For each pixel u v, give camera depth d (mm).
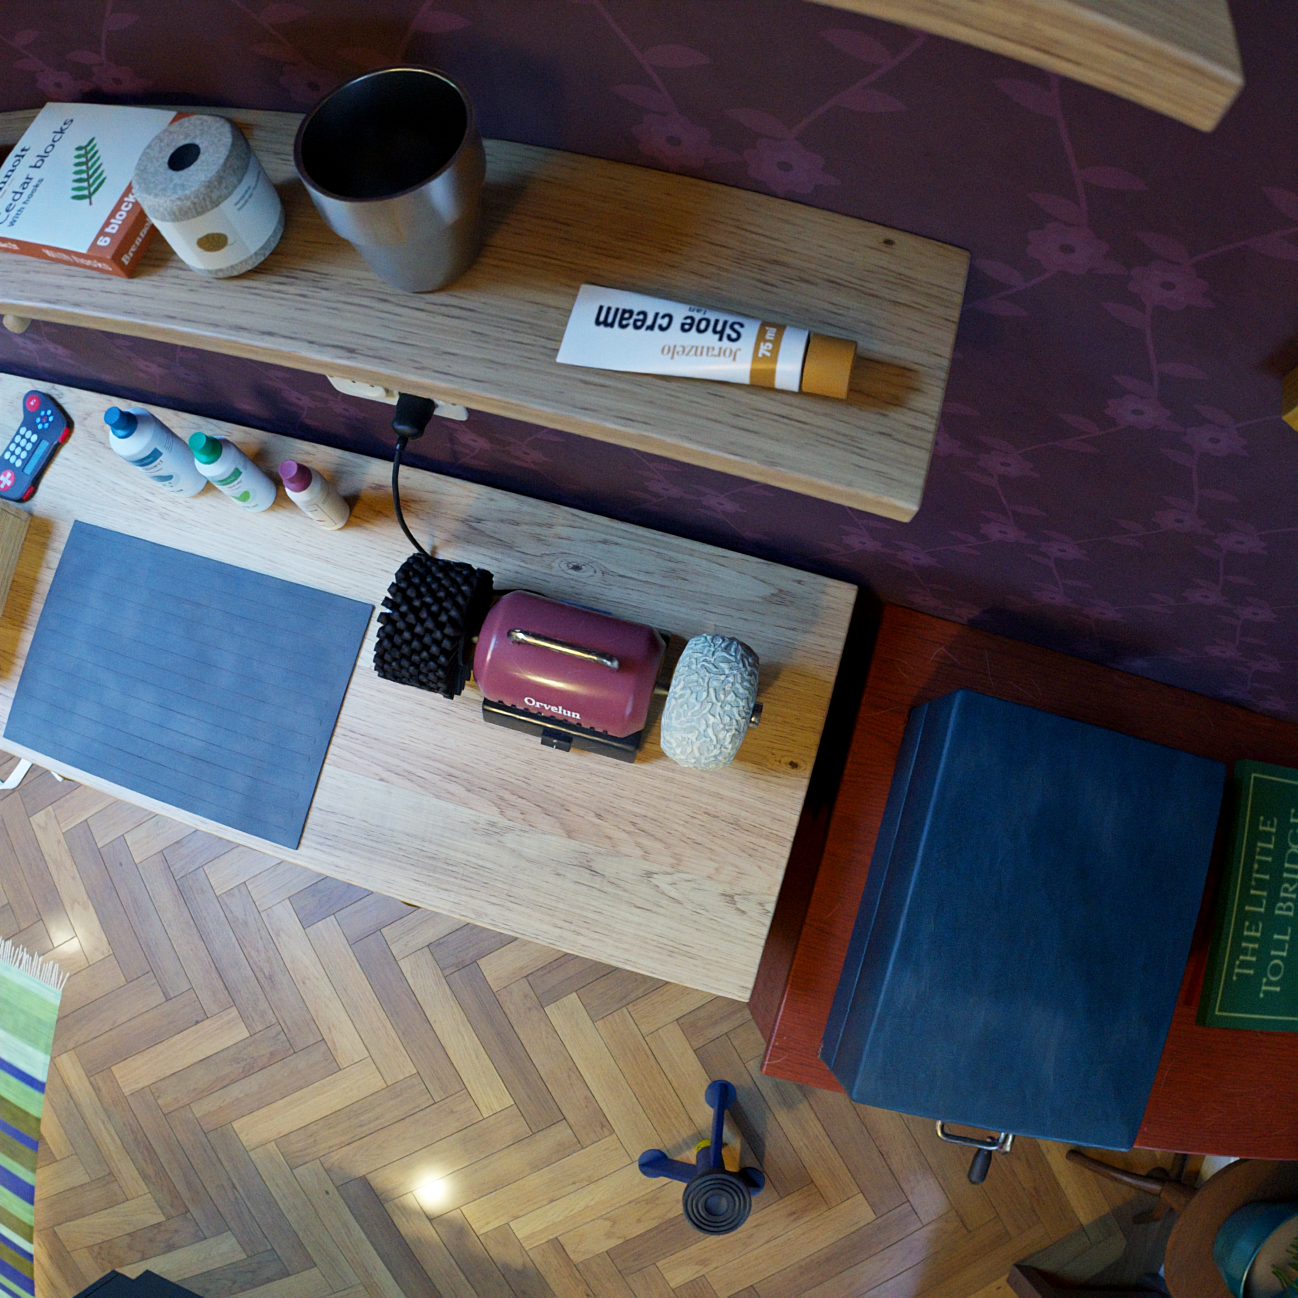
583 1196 1724
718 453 442
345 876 964
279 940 1818
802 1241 1702
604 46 390
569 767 983
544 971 1807
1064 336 508
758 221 465
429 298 458
